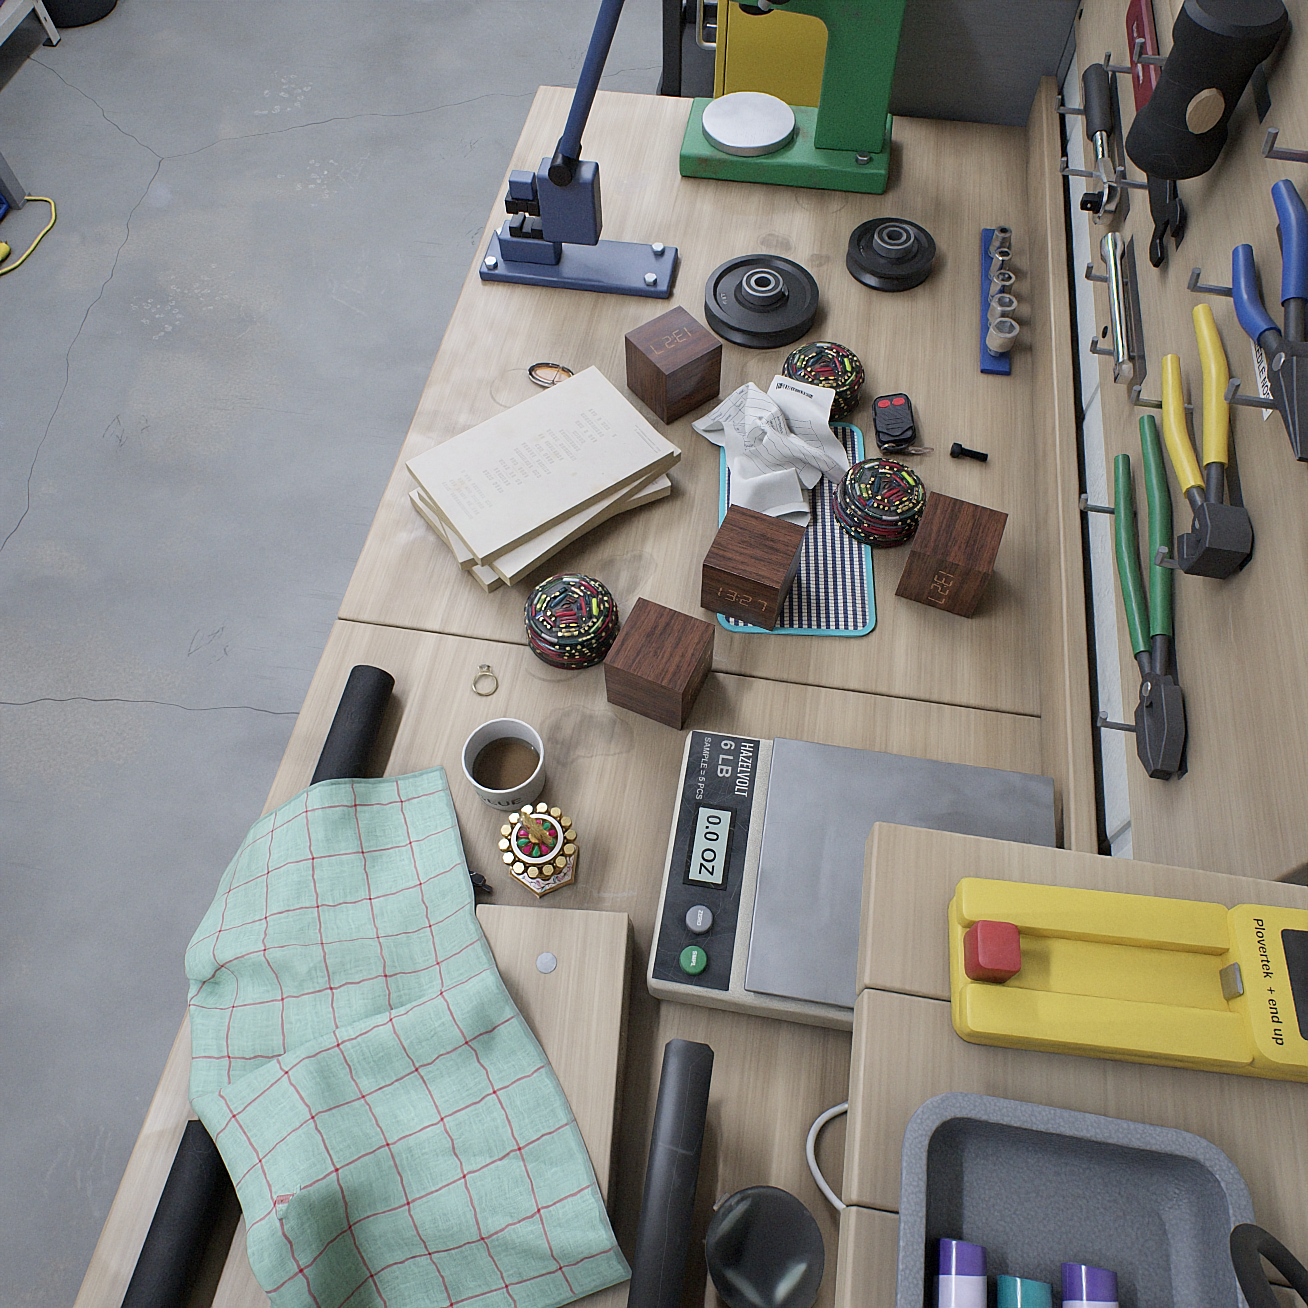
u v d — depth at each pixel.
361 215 2.514
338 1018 0.649
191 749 1.789
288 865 0.714
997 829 0.689
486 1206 0.593
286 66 2.844
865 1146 0.314
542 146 1.173
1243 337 0.563
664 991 0.659
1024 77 1.143
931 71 1.155
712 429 0.937
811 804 0.700
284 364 2.260
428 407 0.971
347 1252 0.577
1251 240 0.570
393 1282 0.594
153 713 1.826
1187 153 0.603
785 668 0.823
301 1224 0.554
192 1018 0.665
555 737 0.795
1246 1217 0.283
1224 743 0.519
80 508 2.064
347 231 2.484
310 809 0.729
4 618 1.933
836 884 0.672
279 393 2.216
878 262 1.034
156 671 1.869
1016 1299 0.279
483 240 1.092
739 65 1.692
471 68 2.826
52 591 1.962
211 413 2.189
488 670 0.820
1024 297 1.035
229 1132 0.600
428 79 2.802
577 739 0.793
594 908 0.726
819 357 0.941
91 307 2.362
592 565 0.876
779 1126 0.653
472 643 0.839
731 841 0.699
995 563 0.871
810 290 1.011
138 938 1.623
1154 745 0.577
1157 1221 0.299
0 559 2.002
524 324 1.026
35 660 1.885
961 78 1.156
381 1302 0.590
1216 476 0.538
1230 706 0.518
